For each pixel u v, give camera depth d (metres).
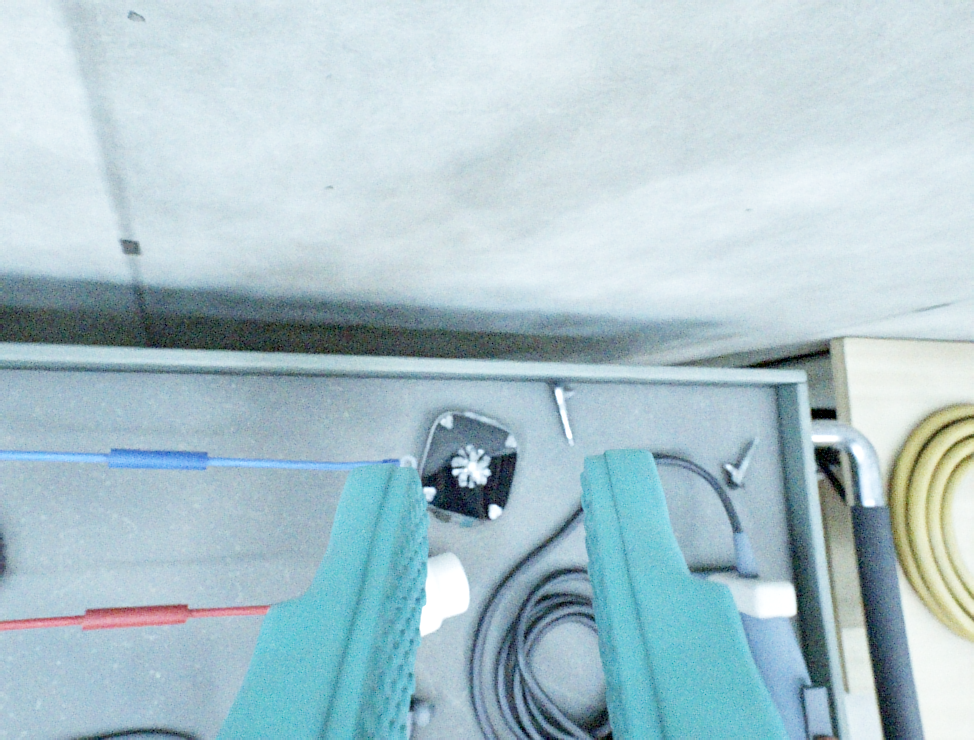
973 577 0.741
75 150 0.309
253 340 0.709
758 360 0.924
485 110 0.276
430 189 0.348
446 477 0.519
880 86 0.275
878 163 0.342
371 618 0.097
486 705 0.520
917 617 0.743
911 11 0.234
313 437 0.501
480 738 0.515
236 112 0.276
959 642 0.756
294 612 0.099
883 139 0.318
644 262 0.478
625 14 0.224
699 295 0.574
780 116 0.292
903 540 0.737
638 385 0.599
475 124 0.286
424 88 0.260
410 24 0.225
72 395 0.455
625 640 0.090
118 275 0.485
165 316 0.602
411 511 0.122
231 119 0.281
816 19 0.233
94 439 0.456
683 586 0.096
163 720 0.451
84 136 0.297
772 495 0.631
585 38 0.235
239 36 0.232
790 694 0.517
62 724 0.435
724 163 0.331
